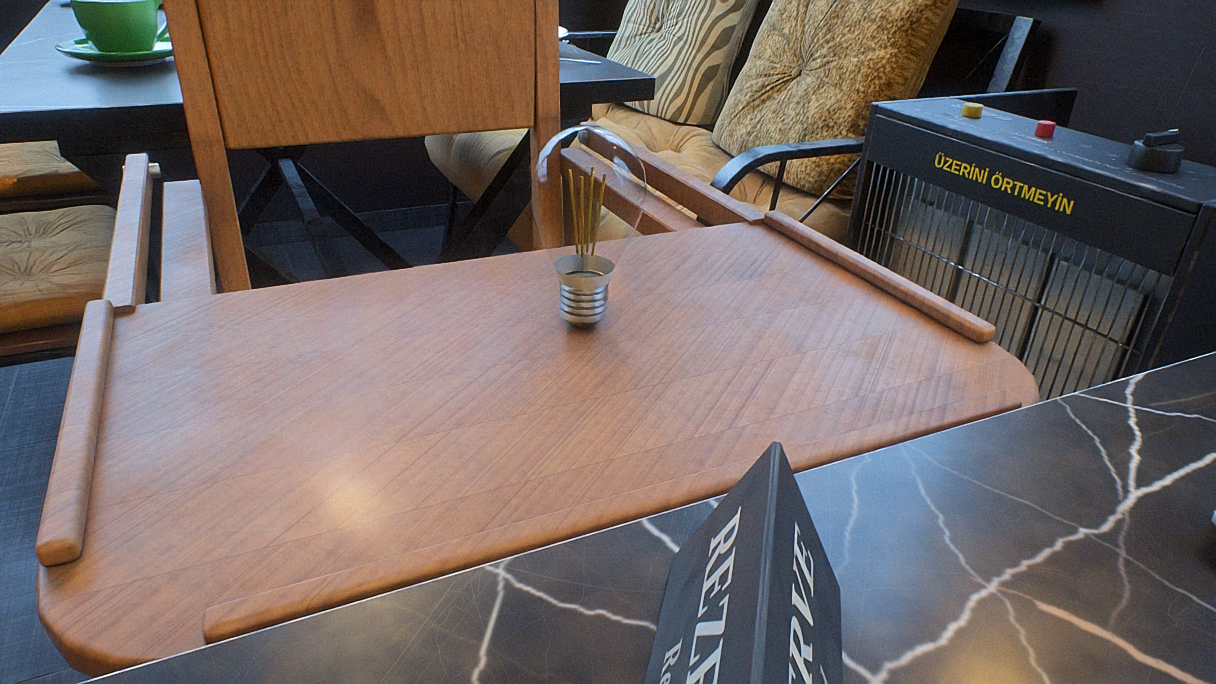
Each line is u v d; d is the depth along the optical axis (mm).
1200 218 684
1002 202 856
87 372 355
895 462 321
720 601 205
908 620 249
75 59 1003
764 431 351
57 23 1256
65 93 837
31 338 968
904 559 273
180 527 285
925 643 242
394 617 243
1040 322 887
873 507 296
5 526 1324
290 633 236
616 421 354
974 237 947
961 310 445
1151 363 744
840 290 487
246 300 446
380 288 466
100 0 997
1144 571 272
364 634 237
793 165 1436
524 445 336
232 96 655
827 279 501
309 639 235
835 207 1400
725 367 400
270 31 646
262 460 321
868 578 264
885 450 328
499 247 2475
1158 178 740
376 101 704
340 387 370
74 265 1066
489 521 294
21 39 1116
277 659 228
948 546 279
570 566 264
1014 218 913
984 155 866
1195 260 695
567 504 304
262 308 438
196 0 621
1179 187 715
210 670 224
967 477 314
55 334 979
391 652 232
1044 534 287
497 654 232
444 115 735
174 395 360
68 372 1749
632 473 322
